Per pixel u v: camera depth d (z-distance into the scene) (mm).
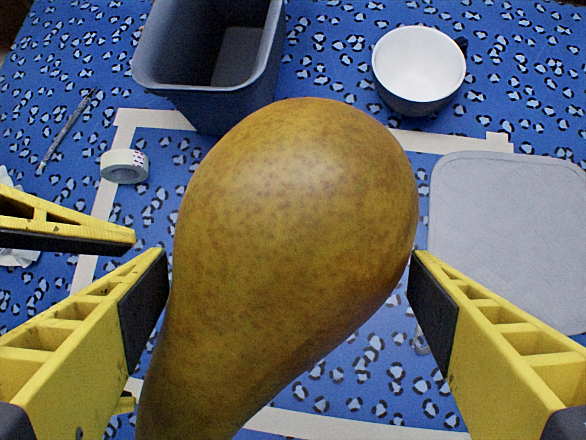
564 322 411
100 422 82
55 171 534
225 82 540
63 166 535
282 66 543
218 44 550
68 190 523
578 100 489
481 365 83
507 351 74
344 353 434
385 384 420
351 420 413
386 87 439
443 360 102
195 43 483
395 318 439
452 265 439
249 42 555
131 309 102
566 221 442
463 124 495
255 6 523
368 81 524
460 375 93
